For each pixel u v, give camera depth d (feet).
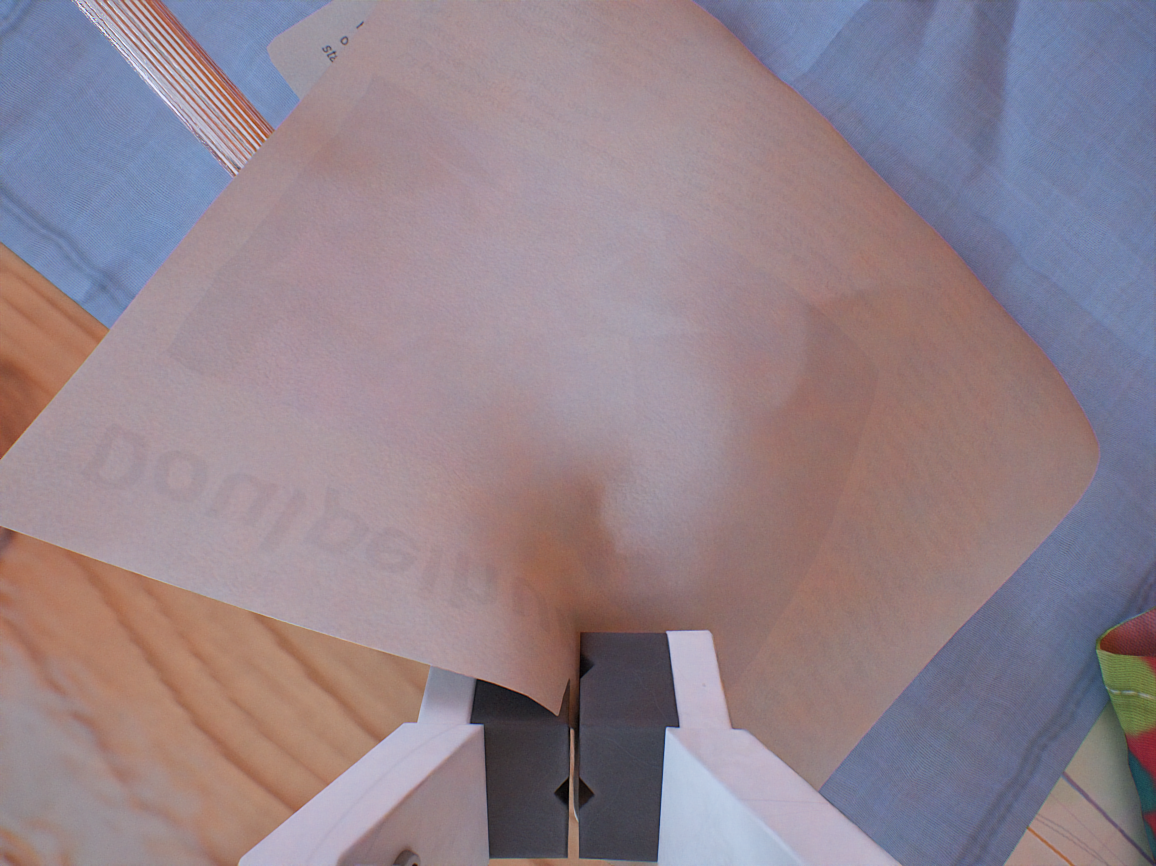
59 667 0.536
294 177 0.393
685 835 0.282
